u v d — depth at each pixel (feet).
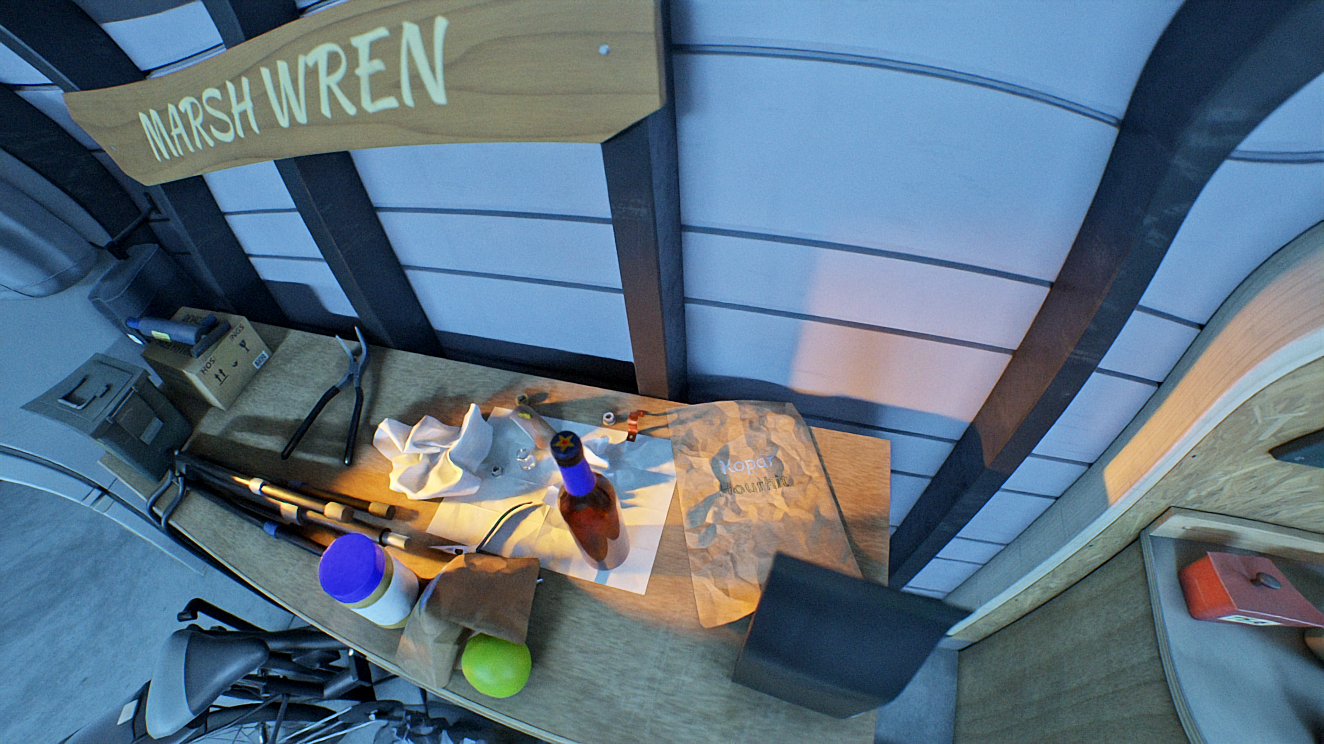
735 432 2.207
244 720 2.694
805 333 2.251
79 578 4.839
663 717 1.472
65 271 2.232
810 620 1.016
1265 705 1.440
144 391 2.016
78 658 4.167
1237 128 0.807
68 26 1.696
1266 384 1.234
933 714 3.843
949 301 1.892
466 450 2.120
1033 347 1.787
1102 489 2.148
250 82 1.454
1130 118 1.079
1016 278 1.730
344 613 1.720
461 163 2.039
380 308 2.571
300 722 3.915
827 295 2.057
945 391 2.259
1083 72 1.087
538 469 2.141
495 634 1.465
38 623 4.467
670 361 2.224
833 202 1.737
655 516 1.965
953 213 1.617
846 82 1.408
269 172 2.352
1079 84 1.120
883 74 1.352
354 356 2.712
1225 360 1.341
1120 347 1.739
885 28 1.244
